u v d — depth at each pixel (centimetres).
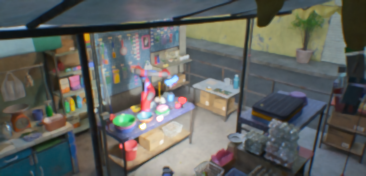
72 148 397.8
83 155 455.6
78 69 471.8
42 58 451.9
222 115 557.1
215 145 480.9
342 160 447.8
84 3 112.8
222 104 570.2
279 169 239.0
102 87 543.2
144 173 414.0
